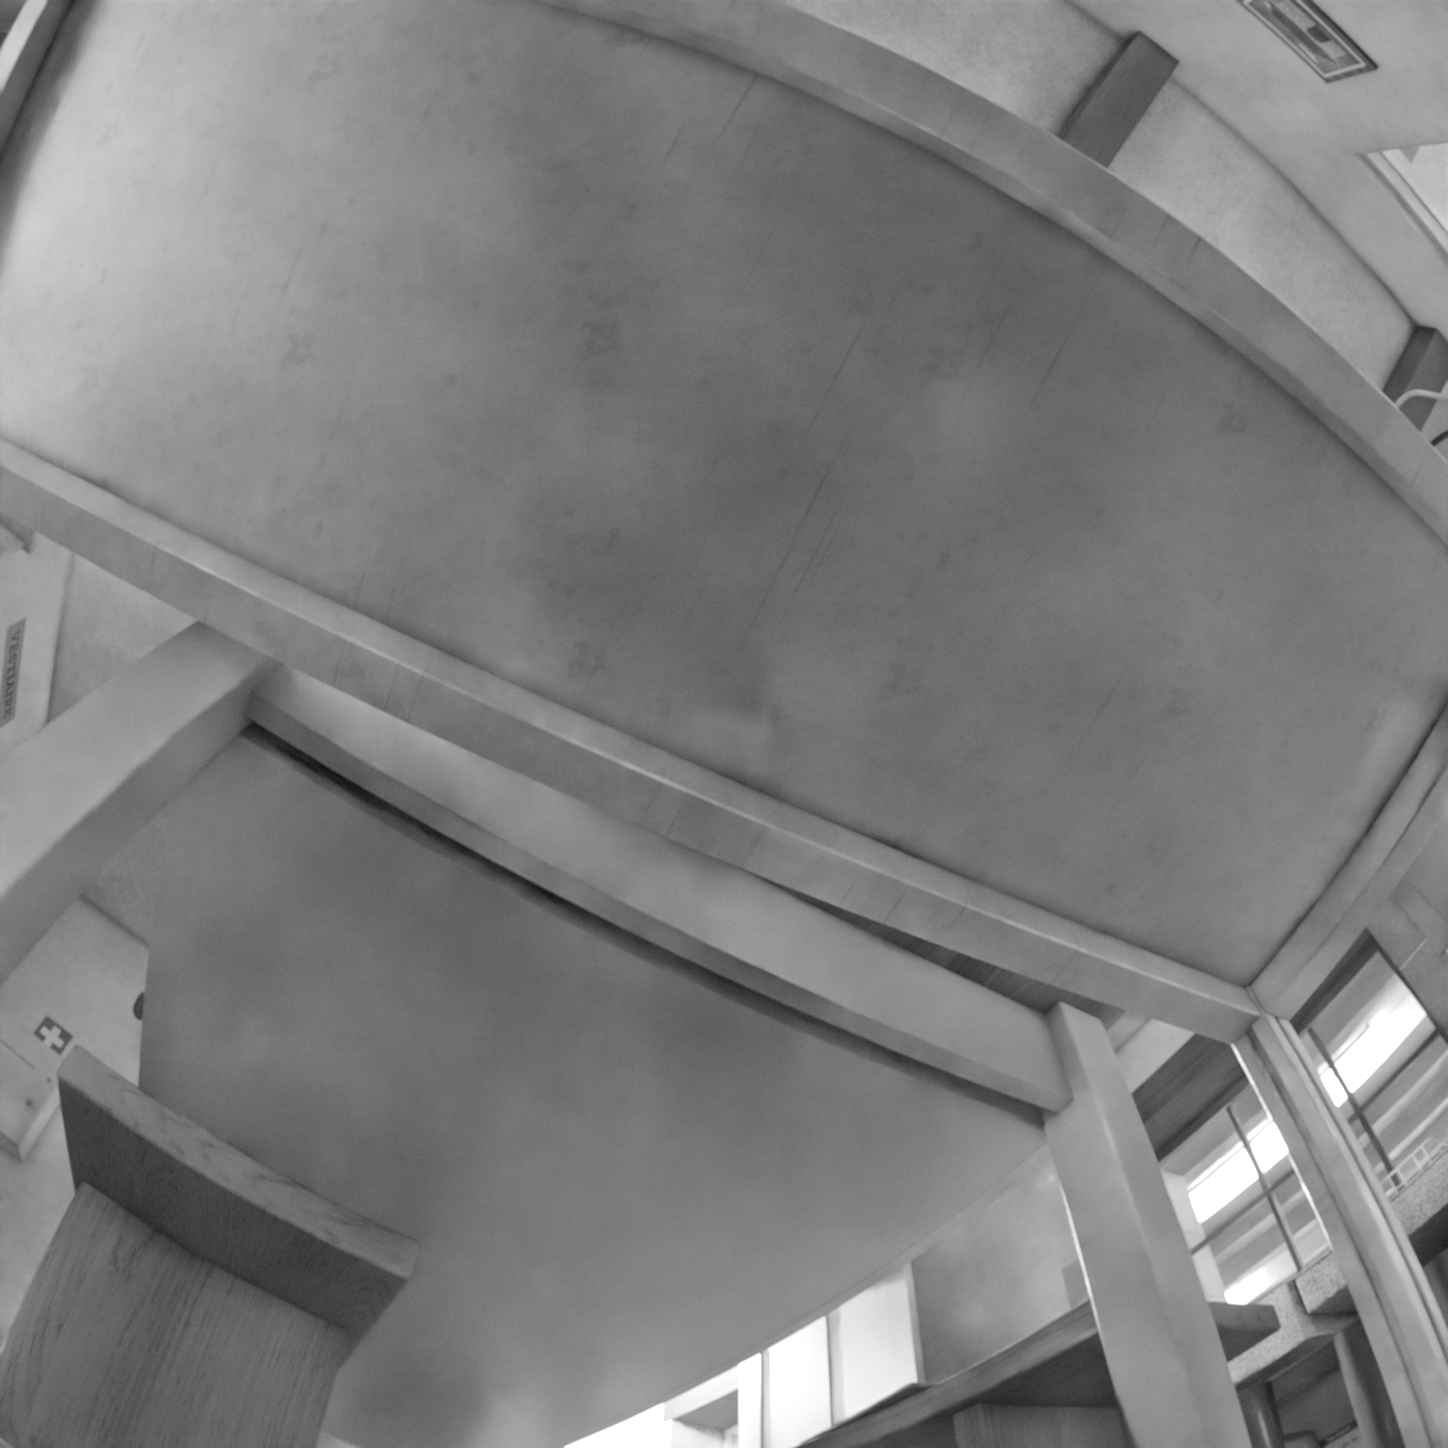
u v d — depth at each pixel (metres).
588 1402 0.942
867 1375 2.407
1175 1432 0.347
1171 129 1.847
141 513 0.468
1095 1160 0.584
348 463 0.471
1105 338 0.440
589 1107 0.647
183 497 0.475
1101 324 0.437
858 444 0.469
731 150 0.402
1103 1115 0.610
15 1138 1.813
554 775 0.508
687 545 0.493
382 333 0.440
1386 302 1.990
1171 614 0.505
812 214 0.417
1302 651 0.513
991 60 1.804
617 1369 0.878
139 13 0.322
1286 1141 0.504
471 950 0.583
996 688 0.526
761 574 0.499
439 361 0.448
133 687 0.408
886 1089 0.635
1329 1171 0.451
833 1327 2.738
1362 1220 0.397
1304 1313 1.286
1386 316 2.010
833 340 0.446
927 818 0.562
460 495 0.480
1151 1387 0.392
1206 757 0.545
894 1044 0.615
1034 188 0.375
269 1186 0.449
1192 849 0.574
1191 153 1.872
